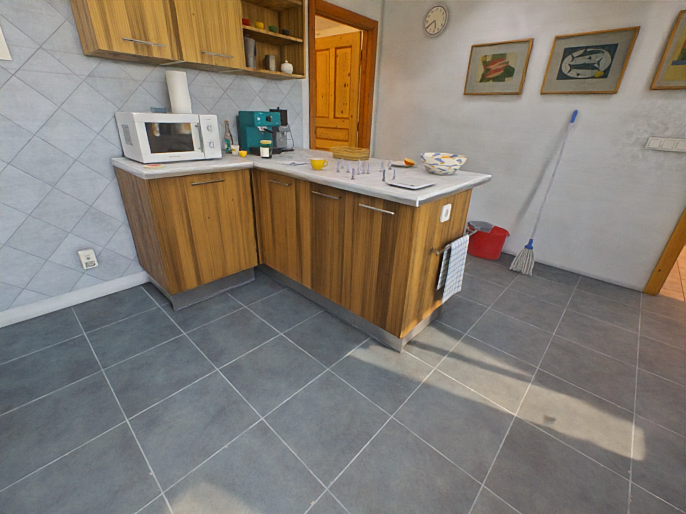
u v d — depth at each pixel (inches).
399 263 57.97
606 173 95.01
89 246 78.82
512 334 75.59
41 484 42.28
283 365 63.70
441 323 78.64
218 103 91.31
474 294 92.25
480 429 52.09
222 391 57.29
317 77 150.56
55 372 59.97
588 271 105.25
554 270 109.16
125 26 61.35
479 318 81.19
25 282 71.92
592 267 104.17
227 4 73.37
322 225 69.80
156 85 78.93
